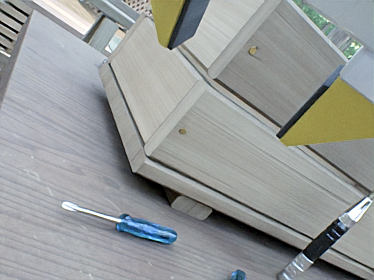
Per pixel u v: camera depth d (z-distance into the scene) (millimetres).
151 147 293
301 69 290
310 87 301
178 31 134
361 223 422
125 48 429
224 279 291
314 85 302
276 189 351
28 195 220
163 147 289
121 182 308
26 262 180
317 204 381
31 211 211
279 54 277
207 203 334
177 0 125
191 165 306
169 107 300
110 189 287
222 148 307
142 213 290
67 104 363
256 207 356
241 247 361
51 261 191
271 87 290
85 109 383
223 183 327
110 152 340
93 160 307
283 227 387
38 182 236
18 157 243
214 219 373
